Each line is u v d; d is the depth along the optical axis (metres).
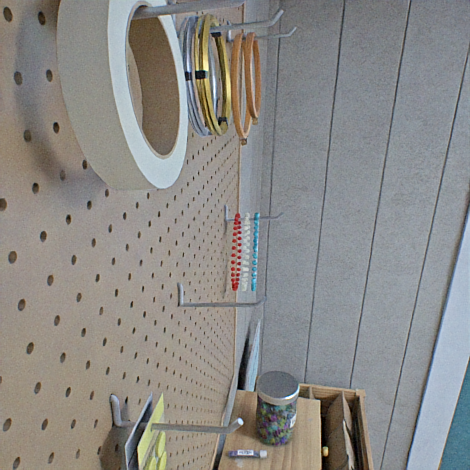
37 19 0.207
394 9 1.340
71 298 0.261
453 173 1.494
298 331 1.834
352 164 1.538
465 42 1.343
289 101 1.492
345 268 1.692
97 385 0.307
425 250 1.616
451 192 1.519
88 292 0.282
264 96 1.480
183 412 0.576
